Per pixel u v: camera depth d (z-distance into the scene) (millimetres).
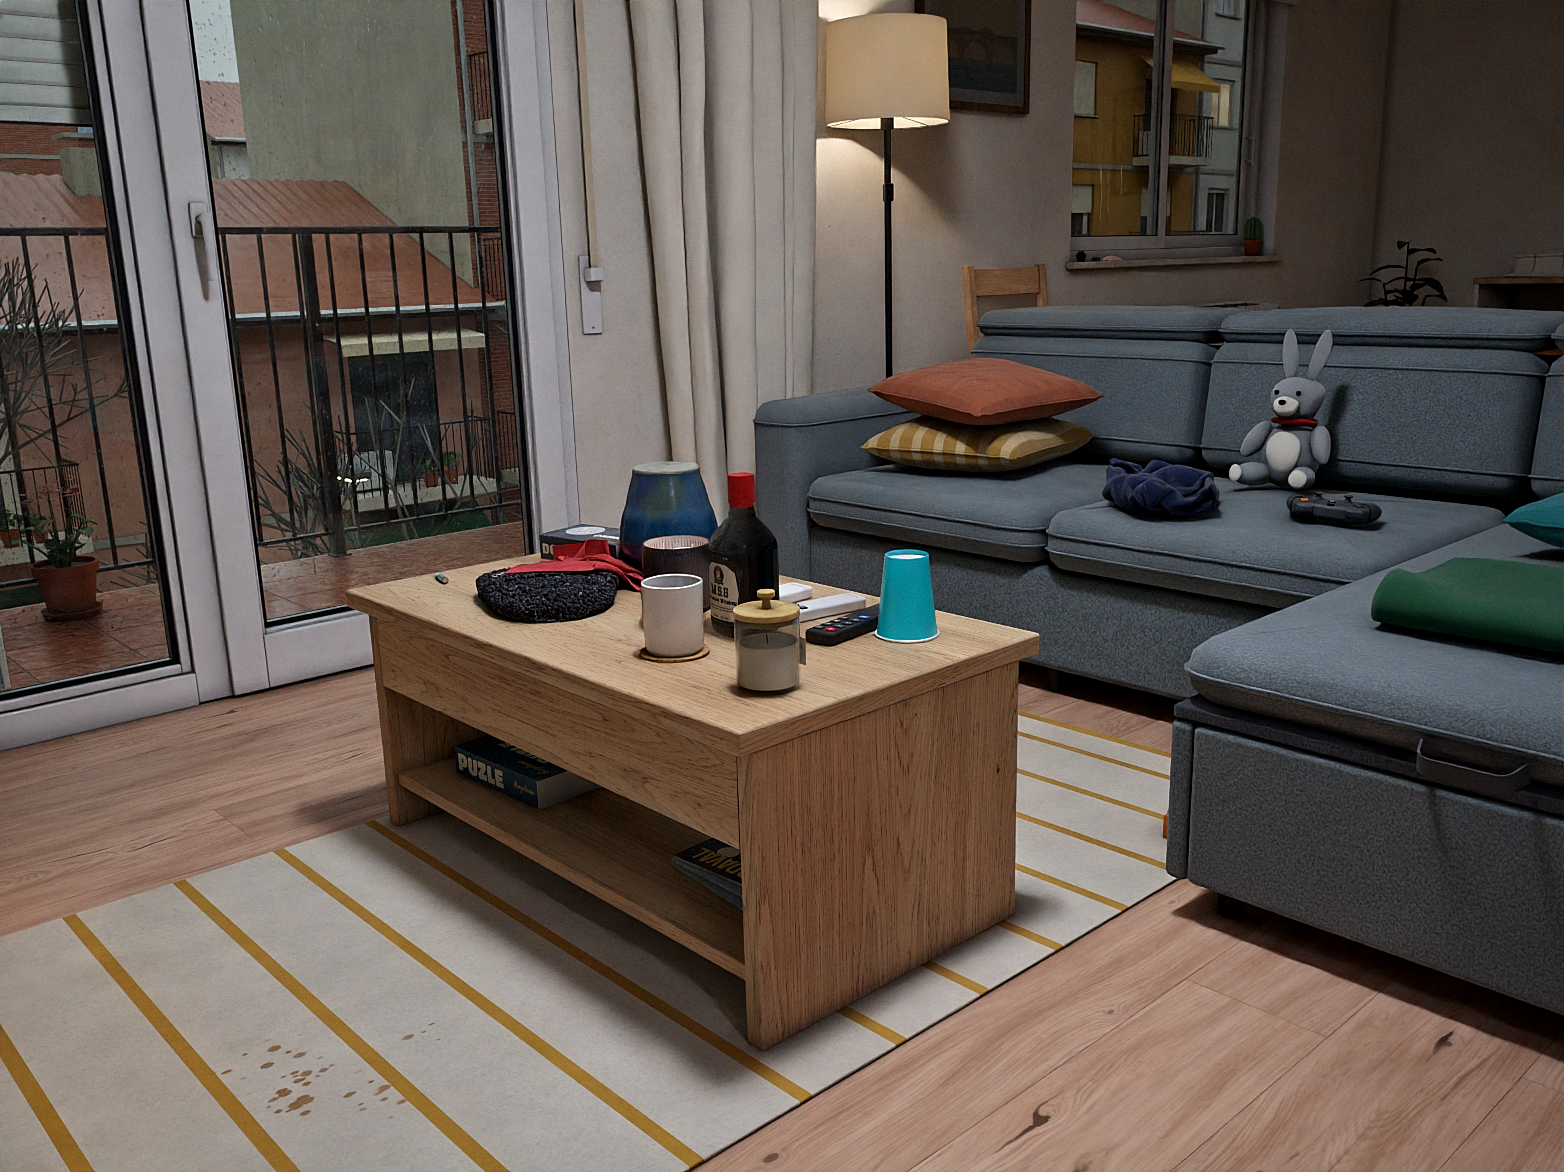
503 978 1788
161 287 2785
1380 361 2809
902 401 3184
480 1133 1469
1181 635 2606
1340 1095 1503
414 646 2107
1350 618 1863
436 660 2059
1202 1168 1390
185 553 2905
